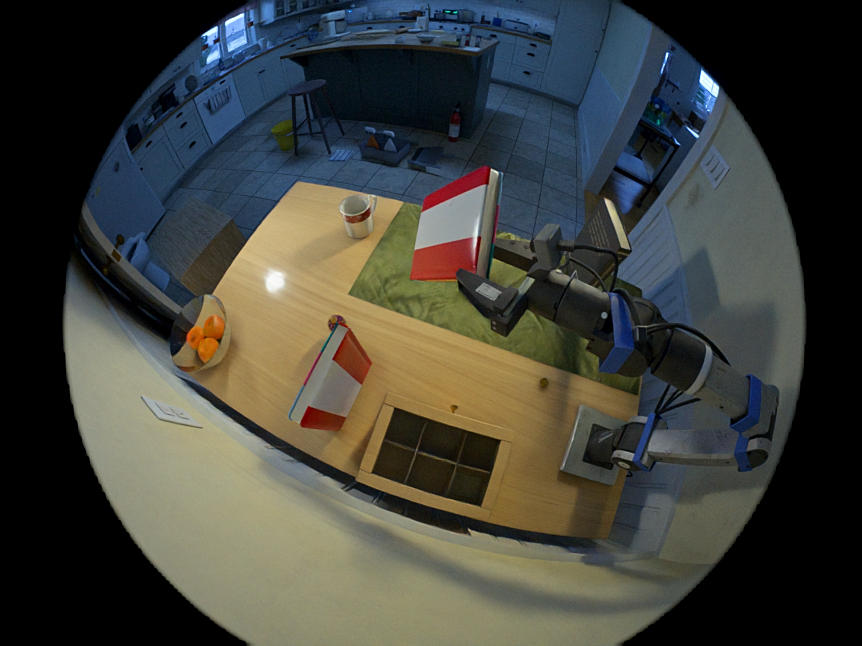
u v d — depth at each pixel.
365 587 0.175
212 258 1.018
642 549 0.399
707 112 1.797
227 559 0.116
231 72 1.679
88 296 0.345
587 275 0.607
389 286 0.676
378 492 0.562
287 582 0.132
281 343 0.605
